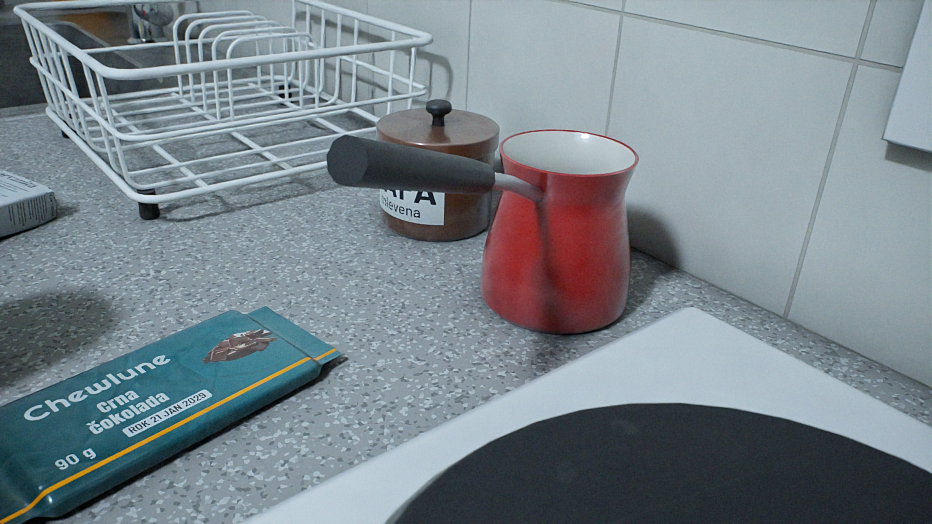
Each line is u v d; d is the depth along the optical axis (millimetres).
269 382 343
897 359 389
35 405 320
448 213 496
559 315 401
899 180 365
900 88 341
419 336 403
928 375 378
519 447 203
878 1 351
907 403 368
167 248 481
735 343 272
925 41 328
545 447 203
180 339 370
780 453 205
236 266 464
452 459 212
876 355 397
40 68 610
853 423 234
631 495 189
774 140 410
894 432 231
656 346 268
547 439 206
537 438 206
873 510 188
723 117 431
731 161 435
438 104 495
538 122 552
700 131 446
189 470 307
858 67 366
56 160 612
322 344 382
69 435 305
